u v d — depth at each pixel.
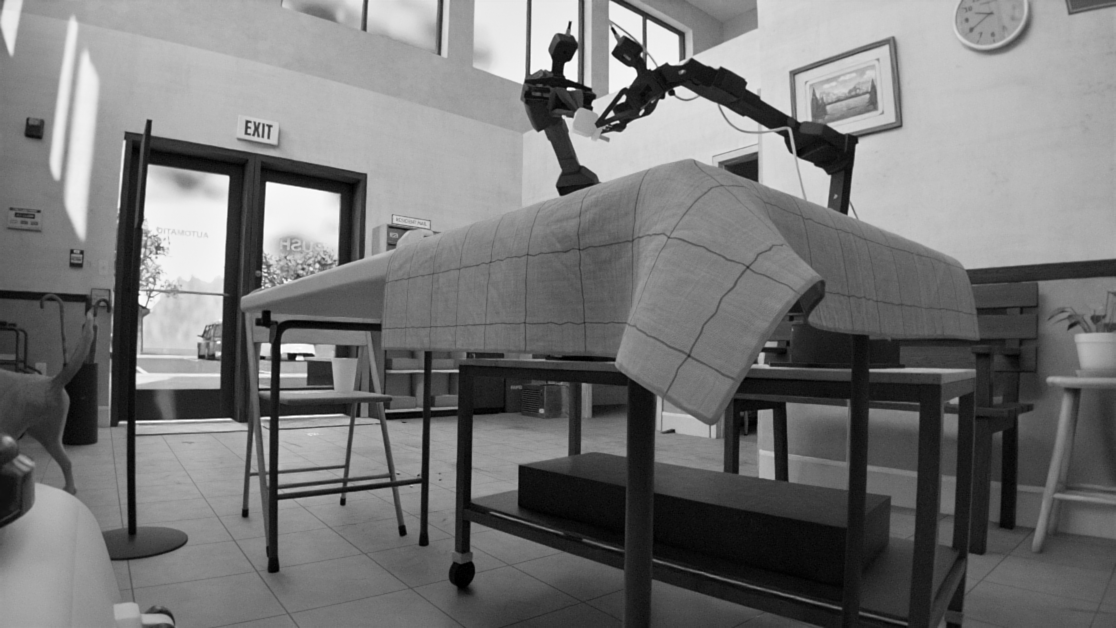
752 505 1.093
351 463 3.094
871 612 0.843
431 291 0.676
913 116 2.310
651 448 0.527
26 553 0.279
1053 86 1.888
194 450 3.305
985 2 2.037
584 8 7.071
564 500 1.355
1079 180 1.835
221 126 4.546
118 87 4.092
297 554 1.687
